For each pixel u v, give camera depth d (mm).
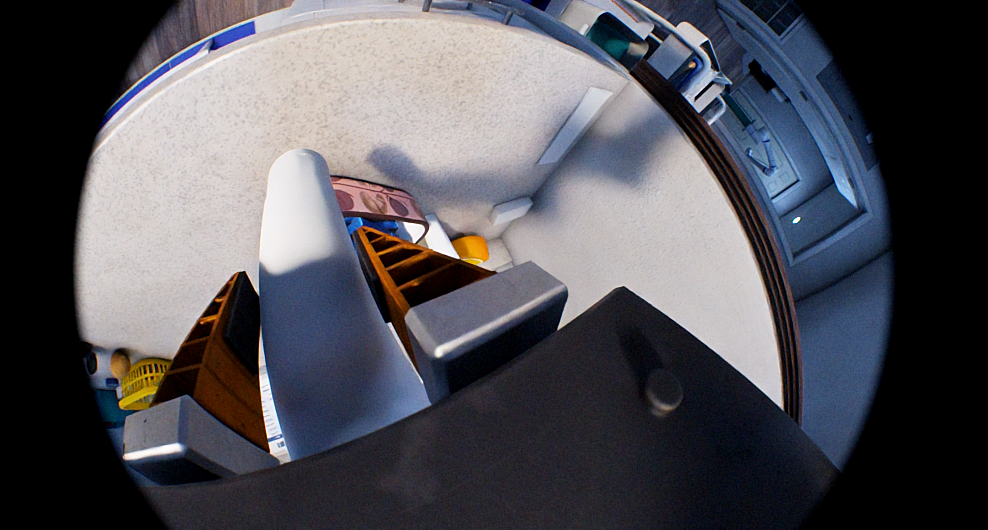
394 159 275
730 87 1961
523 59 206
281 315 56
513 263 811
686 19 774
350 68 137
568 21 469
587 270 561
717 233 279
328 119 172
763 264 237
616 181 416
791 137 1449
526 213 672
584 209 507
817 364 408
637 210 401
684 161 287
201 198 128
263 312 56
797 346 179
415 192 366
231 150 122
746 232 263
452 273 57
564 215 562
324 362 56
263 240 67
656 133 308
